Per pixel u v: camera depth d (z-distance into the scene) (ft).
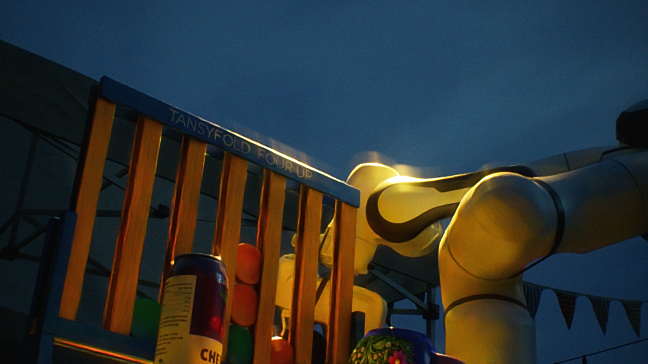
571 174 3.968
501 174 3.679
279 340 3.975
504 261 3.688
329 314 4.271
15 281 19.640
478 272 3.841
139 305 3.571
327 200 4.499
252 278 3.980
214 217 12.195
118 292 3.504
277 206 4.171
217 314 2.455
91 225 3.512
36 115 10.775
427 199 4.570
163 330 2.427
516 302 3.772
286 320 4.961
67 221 3.409
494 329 3.600
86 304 20.694
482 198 3.611
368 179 4.960
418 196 4.574
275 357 3.940
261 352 3.869
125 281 3.538
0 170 17.613
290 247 16.662
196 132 3.960
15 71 10.749
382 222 4.582
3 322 20.257
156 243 18.199
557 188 3.832
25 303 20.266
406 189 4.593
